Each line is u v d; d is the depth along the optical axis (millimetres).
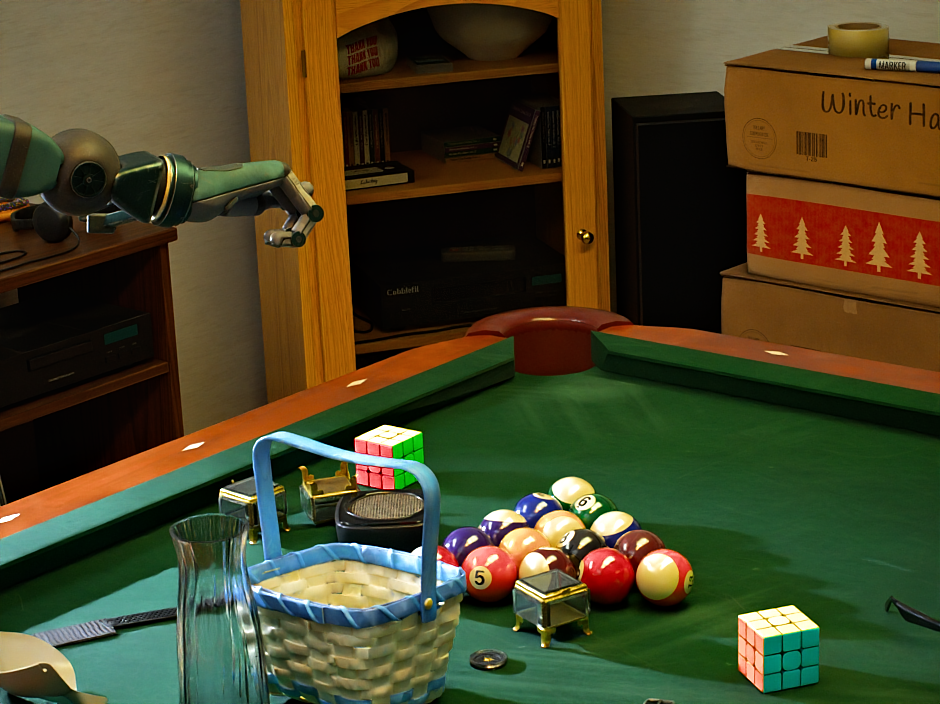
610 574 2166
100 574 2328
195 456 2550
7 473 4325
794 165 3892
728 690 2000
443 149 4494
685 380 2836
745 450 2610
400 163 4397
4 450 4311
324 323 4253
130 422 4165
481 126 4670
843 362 2781
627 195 4321
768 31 4343
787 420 2706
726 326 4077
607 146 4666
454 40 4335
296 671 1966
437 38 4591
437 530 1923
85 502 2419
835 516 2395
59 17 4307
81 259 3827
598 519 2280
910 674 2011
